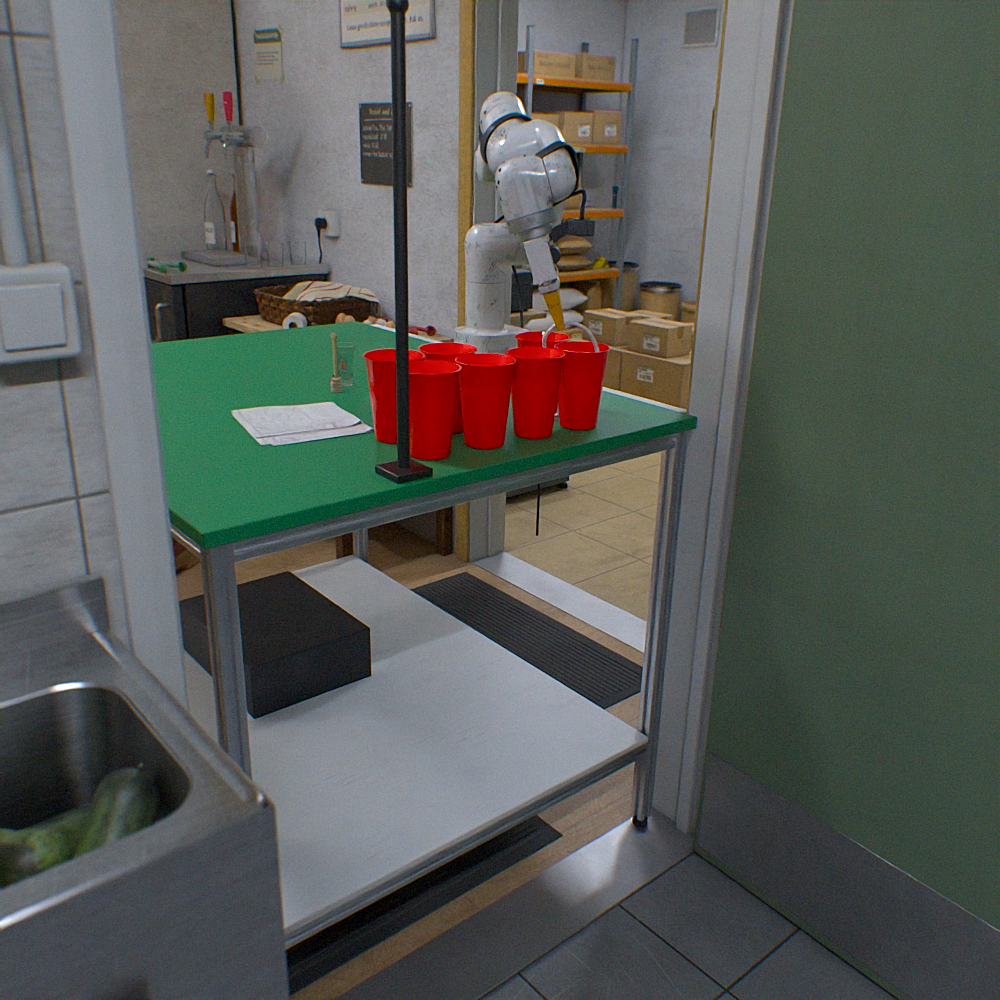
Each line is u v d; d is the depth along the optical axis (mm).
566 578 3120
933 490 1355
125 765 861
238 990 737
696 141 6596
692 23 6414
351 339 2271
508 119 1539
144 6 3417
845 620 1516
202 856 678
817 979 1629
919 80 1256
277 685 1933
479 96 2719
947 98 1232
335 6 3140
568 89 6640
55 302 812
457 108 2783
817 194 1405
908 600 1421
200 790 720
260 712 1925
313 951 1656
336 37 3173
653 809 2035
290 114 3498
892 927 1562
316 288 3328
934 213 1275
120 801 762
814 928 1698
